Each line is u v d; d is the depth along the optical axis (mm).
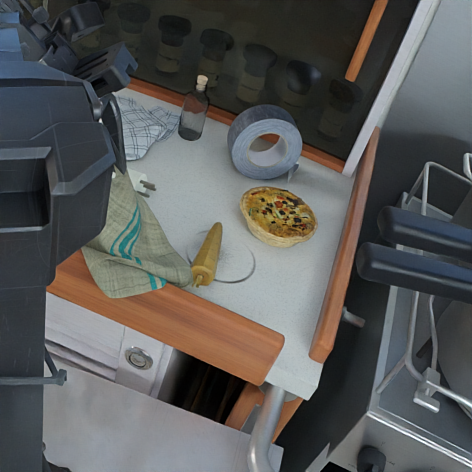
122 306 680
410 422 665
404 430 662
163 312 659
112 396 697
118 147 559
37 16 443
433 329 631
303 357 671
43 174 222
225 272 723
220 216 778
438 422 671
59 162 210
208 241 712
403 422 664
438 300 786
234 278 720
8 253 225
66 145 217
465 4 722
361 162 873
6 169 217
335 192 853
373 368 713
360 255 550
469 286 543
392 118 931
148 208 704
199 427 691
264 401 676
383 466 697
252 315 693
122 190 596
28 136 224
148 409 694
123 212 616
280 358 665
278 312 702
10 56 300
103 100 515
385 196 1057
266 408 665
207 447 679
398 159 986
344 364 889
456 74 816
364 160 868
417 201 909
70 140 219
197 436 685
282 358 666
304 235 741
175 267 665
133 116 845
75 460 649
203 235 753
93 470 645
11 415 328
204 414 1195
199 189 803
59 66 488
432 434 662
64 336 830
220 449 680
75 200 234
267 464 625
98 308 701
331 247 782
